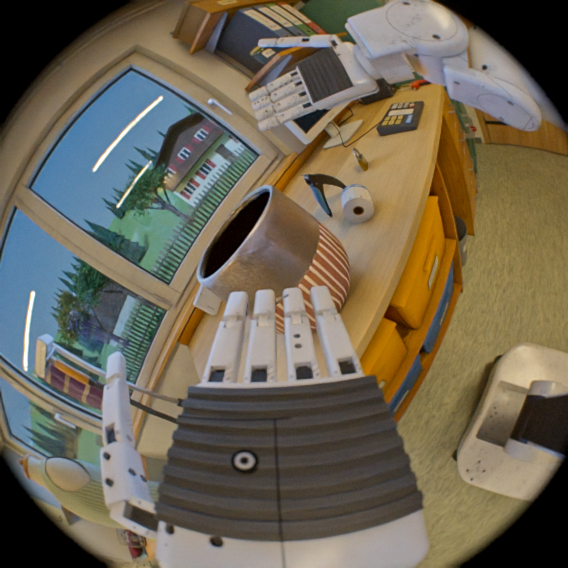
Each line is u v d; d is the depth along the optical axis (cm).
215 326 69.7
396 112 50.9
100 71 24.7
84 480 21.2
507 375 35.9
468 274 90.9
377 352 46.6
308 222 28.0
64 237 48.2
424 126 41.8
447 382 77.0
